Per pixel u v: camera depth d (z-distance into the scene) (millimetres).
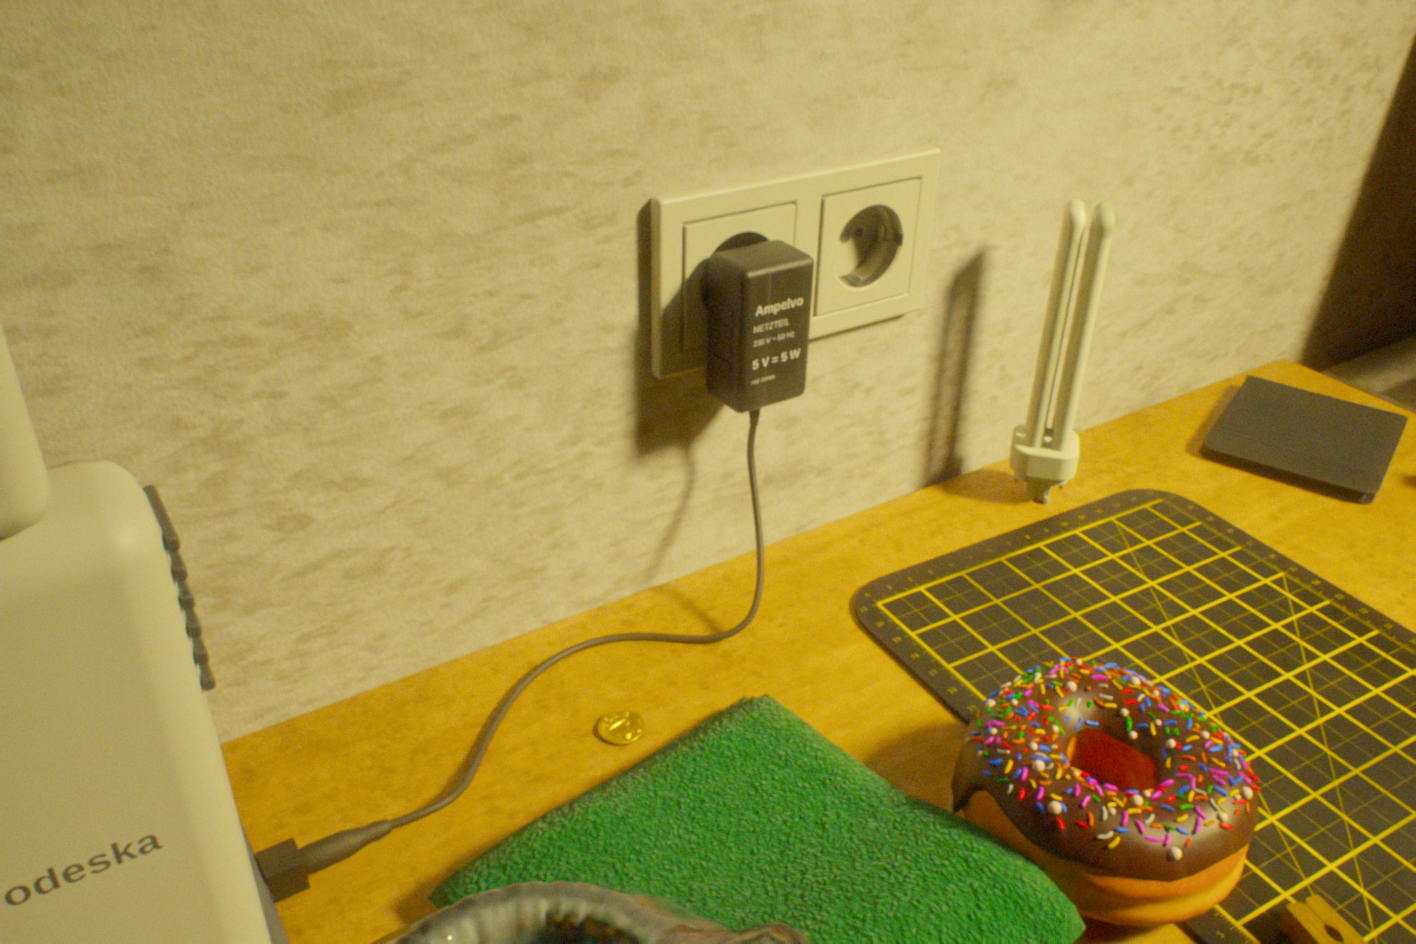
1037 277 631
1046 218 614
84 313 378
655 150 467
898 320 587
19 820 259
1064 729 429
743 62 471
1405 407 789
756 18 465
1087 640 535
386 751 471
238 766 462
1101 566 585
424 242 431
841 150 519
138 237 377
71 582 242
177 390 406
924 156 536
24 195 354
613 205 468
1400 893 418
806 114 500
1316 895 403
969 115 551
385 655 506
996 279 614
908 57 516
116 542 245
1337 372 830
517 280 459
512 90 424
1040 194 603
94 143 358
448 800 436
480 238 443
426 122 412
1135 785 434
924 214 553
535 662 518
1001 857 390
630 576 565
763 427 569
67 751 258
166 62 359
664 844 406
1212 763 405
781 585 570
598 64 437
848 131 516
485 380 472
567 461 513
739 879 394
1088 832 382
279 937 377
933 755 475
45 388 382
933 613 550
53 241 364
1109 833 381
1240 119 667
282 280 409
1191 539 607
